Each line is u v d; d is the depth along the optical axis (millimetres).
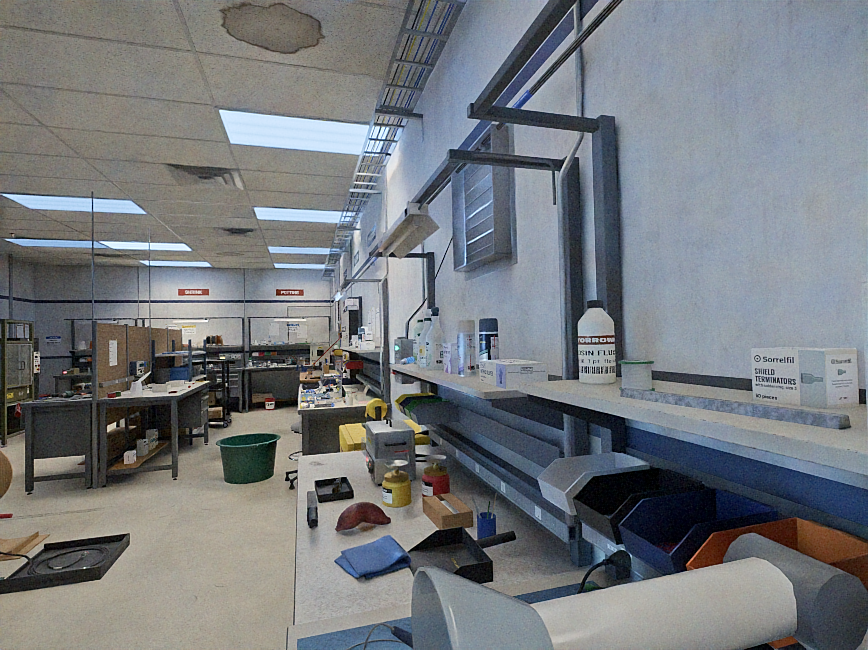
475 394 1244
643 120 1017
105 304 9432
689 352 906
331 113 3281
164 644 2257
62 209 5427
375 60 2666
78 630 2383
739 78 794
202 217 5951
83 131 3470
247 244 7688
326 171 4417
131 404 4851
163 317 9722
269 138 3645
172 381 6002
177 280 9817
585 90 1219
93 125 3378
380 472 1882
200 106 3141
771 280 746
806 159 692
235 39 2451
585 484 838
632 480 864
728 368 824
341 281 8533
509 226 1653
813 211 684
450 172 1262
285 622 2410
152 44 2476
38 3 2160
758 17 760
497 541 1251
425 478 1734
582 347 950
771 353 654
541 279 1457
